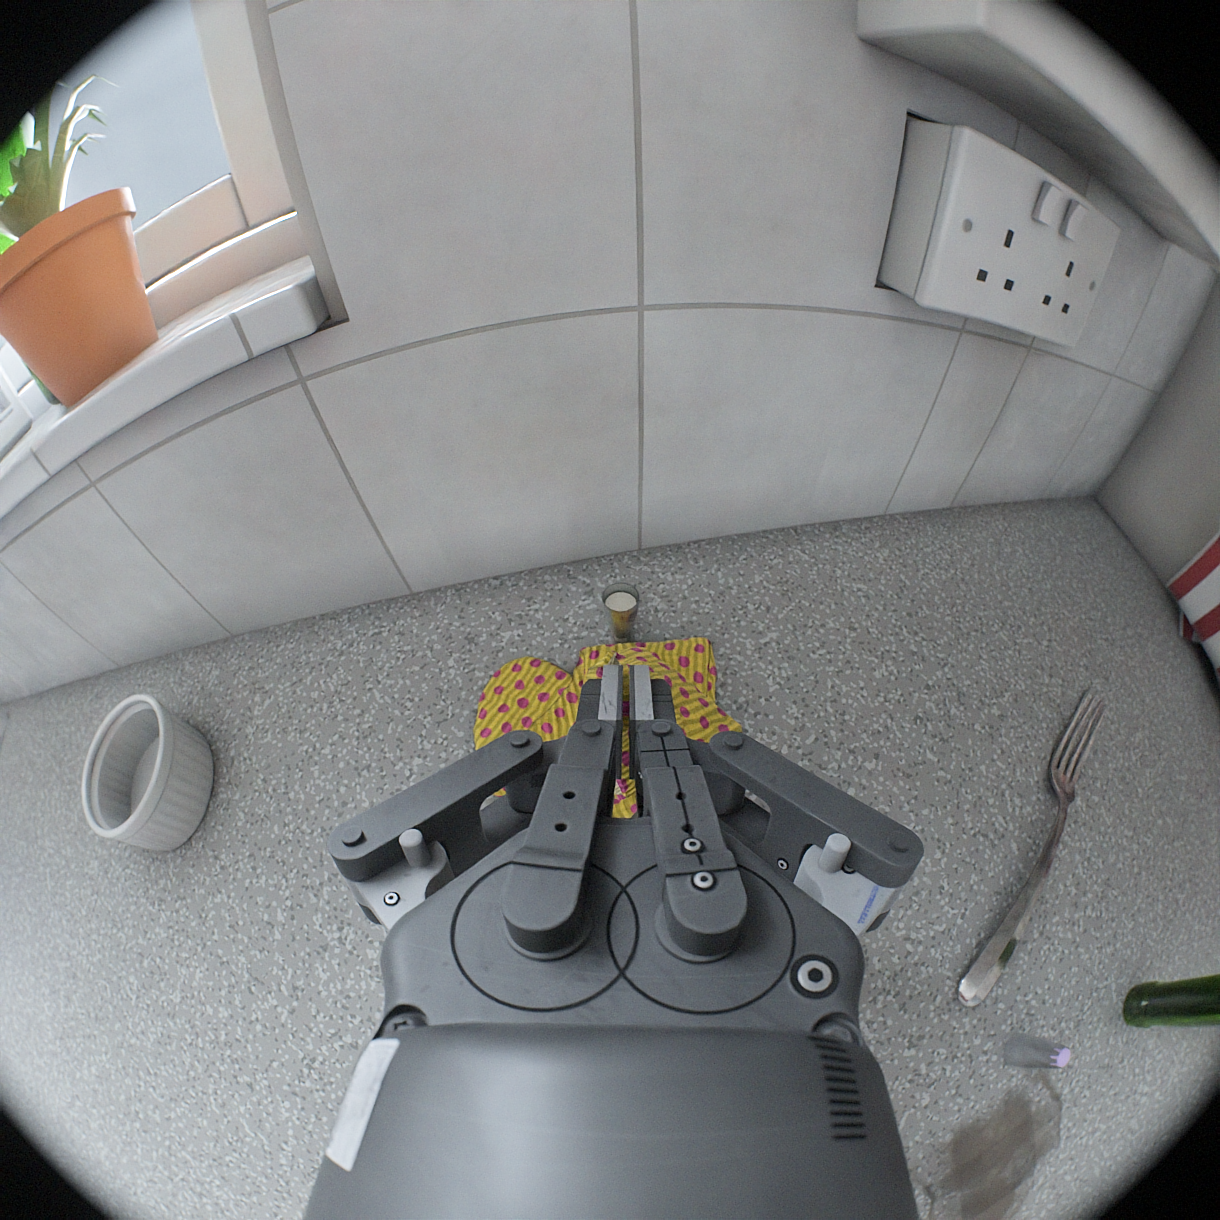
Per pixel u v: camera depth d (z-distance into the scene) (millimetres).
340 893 174
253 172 153
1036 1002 113
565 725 210
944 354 189
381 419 178
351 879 77
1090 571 262
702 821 80
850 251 143
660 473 238
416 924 64
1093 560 270
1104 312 148
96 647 228
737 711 221
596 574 276
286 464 180
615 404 199
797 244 141
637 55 75
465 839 97
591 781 92
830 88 81
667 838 77
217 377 134
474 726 221
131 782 190
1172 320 133
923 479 273
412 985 53
